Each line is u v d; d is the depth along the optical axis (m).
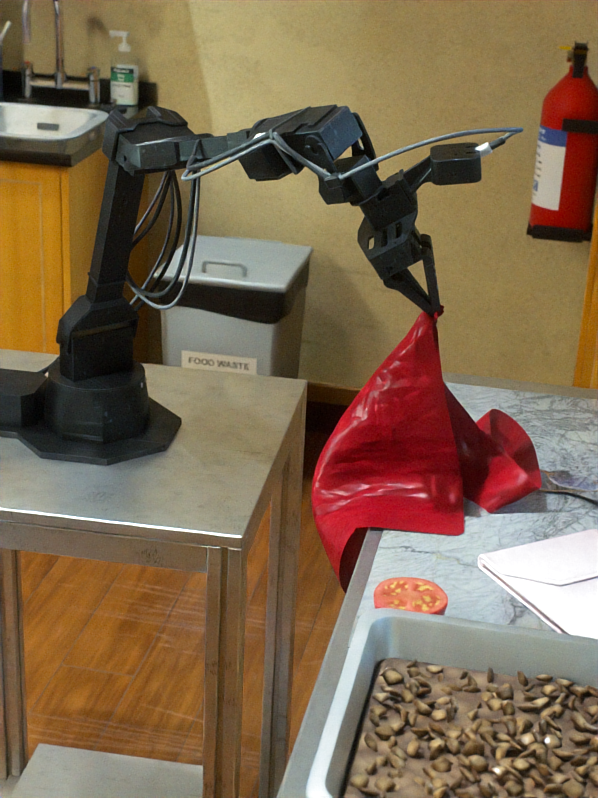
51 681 2.841
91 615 3.074
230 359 3.508
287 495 2.055
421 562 1.368
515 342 3.806
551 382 3.828
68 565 3.267
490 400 1.749
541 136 3.354
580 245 3.671
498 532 1.432
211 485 1.700
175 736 2.693
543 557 1.355
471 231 3.716
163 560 1.615
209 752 1.706
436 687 1.126
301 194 3.772
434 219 3.724
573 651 1.133
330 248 3.813
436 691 1.121
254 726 2.733
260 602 3.154
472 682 1.127
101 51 3.736
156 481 1.703
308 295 3.877
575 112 3.277
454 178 1.329
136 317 1.786
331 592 3.207
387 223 1.365
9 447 1.773
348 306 3.865
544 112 3.331
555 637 1.137
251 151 1.347
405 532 1.423
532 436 1.655
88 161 3.346
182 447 1.795
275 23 3.615
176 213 3.865
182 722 2.735
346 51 3.605
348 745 1.037
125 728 2.709
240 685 1.692
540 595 1.298
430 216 3.723
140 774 2.194
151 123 1.589
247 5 3.612
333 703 1.041
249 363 3.502
